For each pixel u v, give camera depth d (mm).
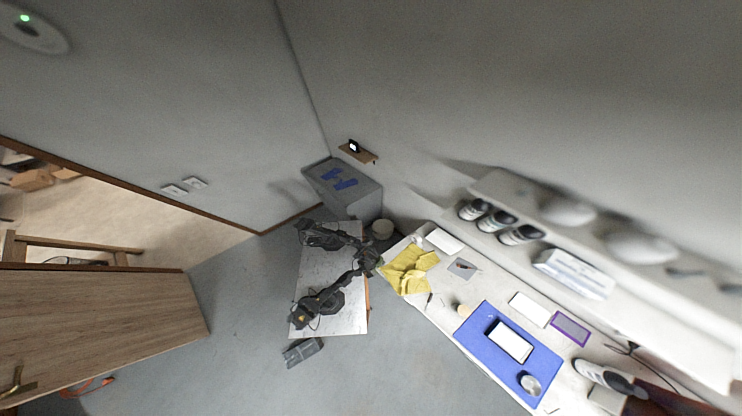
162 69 765
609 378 711
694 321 566
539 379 815
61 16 566
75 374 904
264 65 952
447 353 1516
